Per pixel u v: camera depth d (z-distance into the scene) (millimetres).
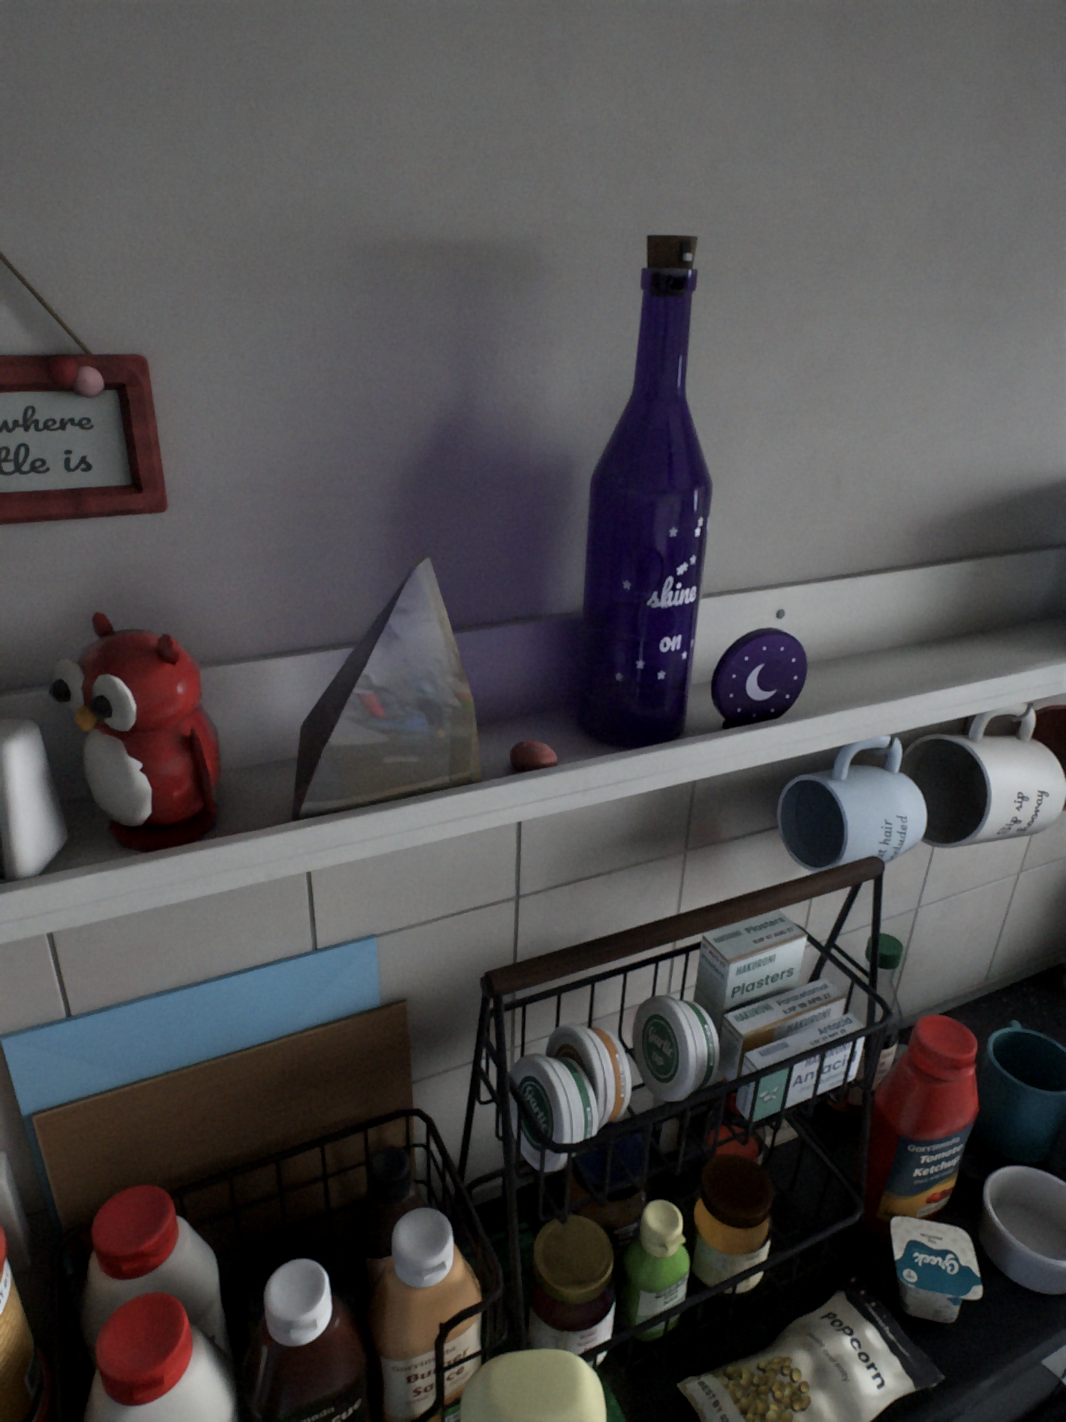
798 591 700
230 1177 649
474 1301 600
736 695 600
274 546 523
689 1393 672
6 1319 505
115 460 464
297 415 500
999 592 805
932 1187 775
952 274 656
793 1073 657
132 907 447
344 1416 574
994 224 655
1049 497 800
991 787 747
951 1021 753
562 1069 615
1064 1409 925
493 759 576
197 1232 676
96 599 492
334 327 490
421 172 478
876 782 723
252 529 513
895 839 717
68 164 414
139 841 474
